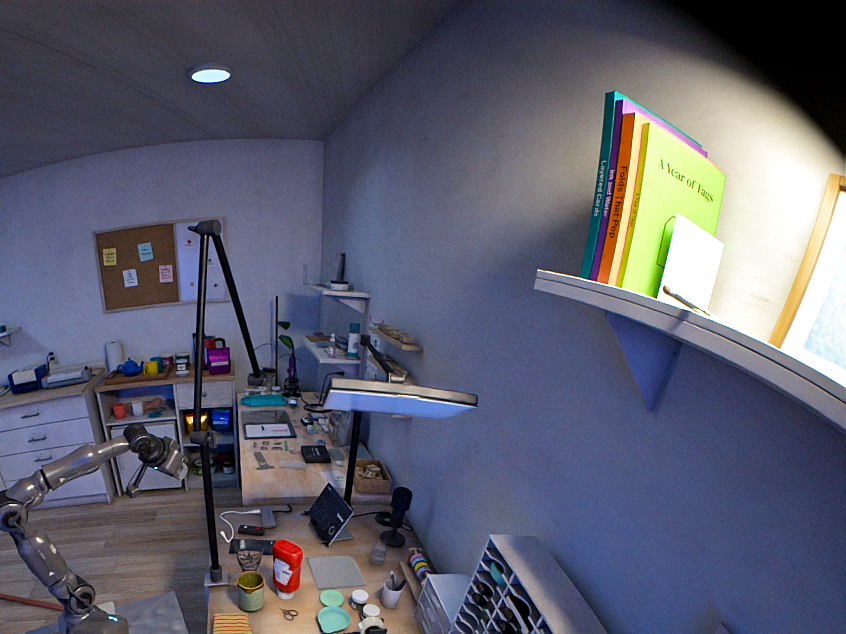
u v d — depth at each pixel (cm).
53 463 74.9
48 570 89.3
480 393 89.4
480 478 96.3
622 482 51.4
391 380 73.7
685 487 39.4
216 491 310.2
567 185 40.0
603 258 29.3
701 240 20.5
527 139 42.2
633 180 20.2
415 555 122.1
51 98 82.2
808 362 15.1
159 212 198.9
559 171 39.9
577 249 45.2
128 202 191.5
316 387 293.7
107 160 167.9
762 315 19.9
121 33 50.0
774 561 27.1
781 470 24.1
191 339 266.9
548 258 52.9
